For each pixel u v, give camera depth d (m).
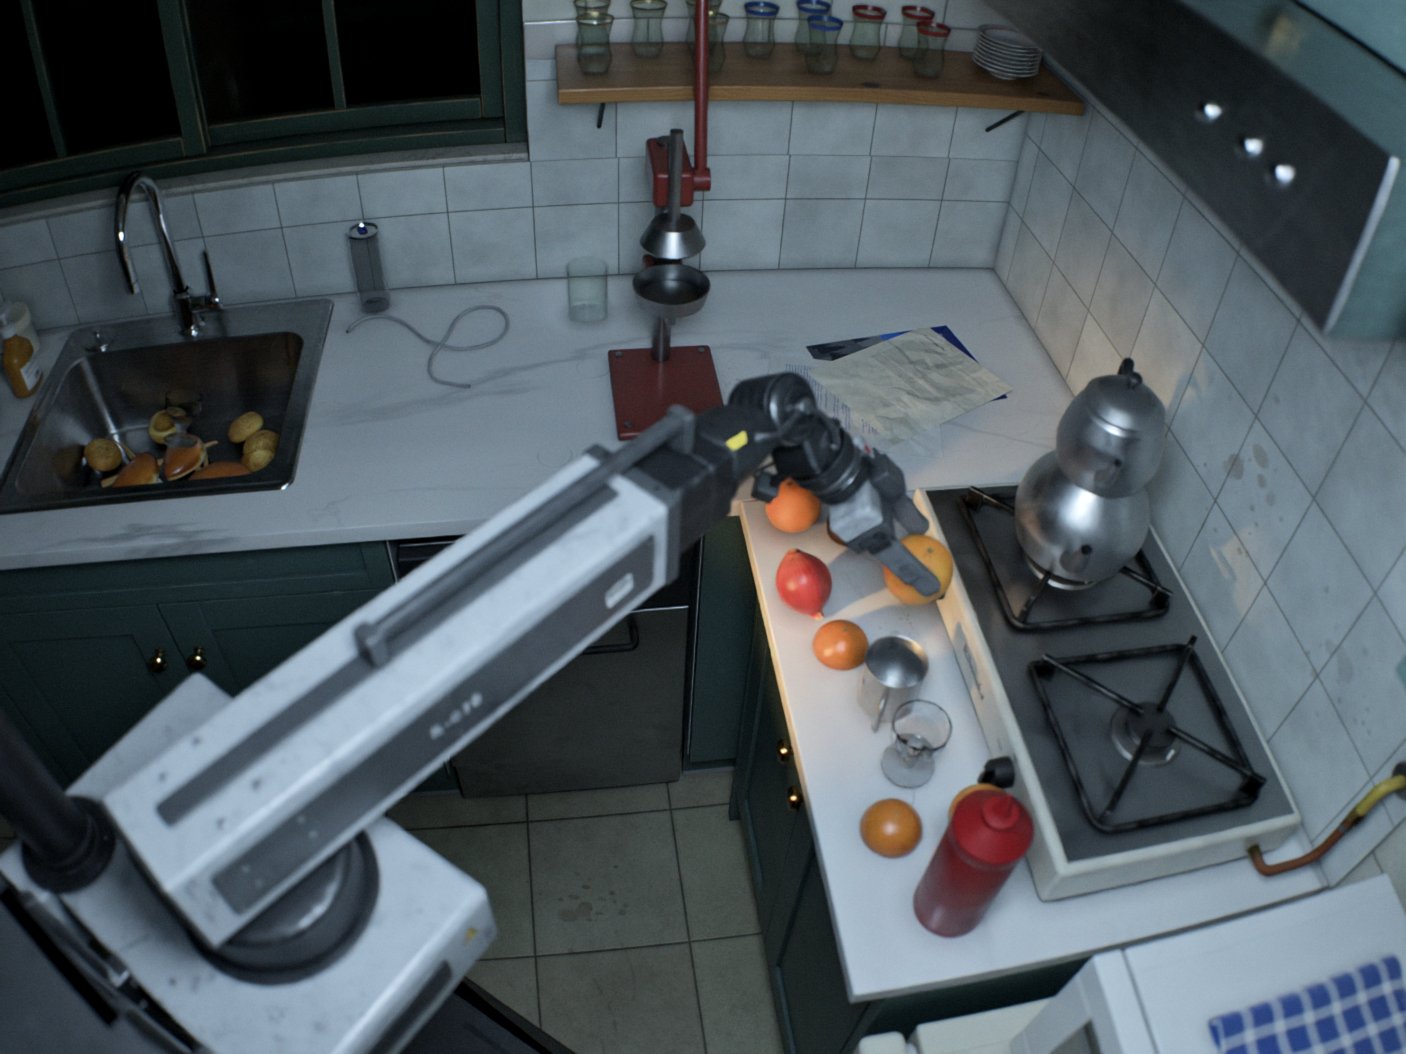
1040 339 1.797
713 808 2.141
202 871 0.567
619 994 1.848
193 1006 0.643
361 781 0.655
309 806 0.622
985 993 1.069
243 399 1.787
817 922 1.365
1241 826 1.034
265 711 0.644
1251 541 1.228
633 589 0.817
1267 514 1.190
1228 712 1.141
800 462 0.959
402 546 1.530
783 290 1.860
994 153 1.779
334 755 0.626
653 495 0.799
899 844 1.085
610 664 1.763
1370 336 0.496
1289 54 0.515
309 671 0.669
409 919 0.709
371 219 1.704
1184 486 1.379
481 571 0.735
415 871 0.737
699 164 1.355
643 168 1.719
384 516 1.416
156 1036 0.547
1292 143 0.492
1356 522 1.020
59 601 1.464
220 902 0.595
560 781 2.075
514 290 1.822
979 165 1.795
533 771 2.034
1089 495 1.165
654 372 1.643
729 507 0.897
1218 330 1.258
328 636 0.690
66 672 1.599
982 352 1.763
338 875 0.676
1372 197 0.436
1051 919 1.048
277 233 1.687
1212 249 1.246
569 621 0.764
